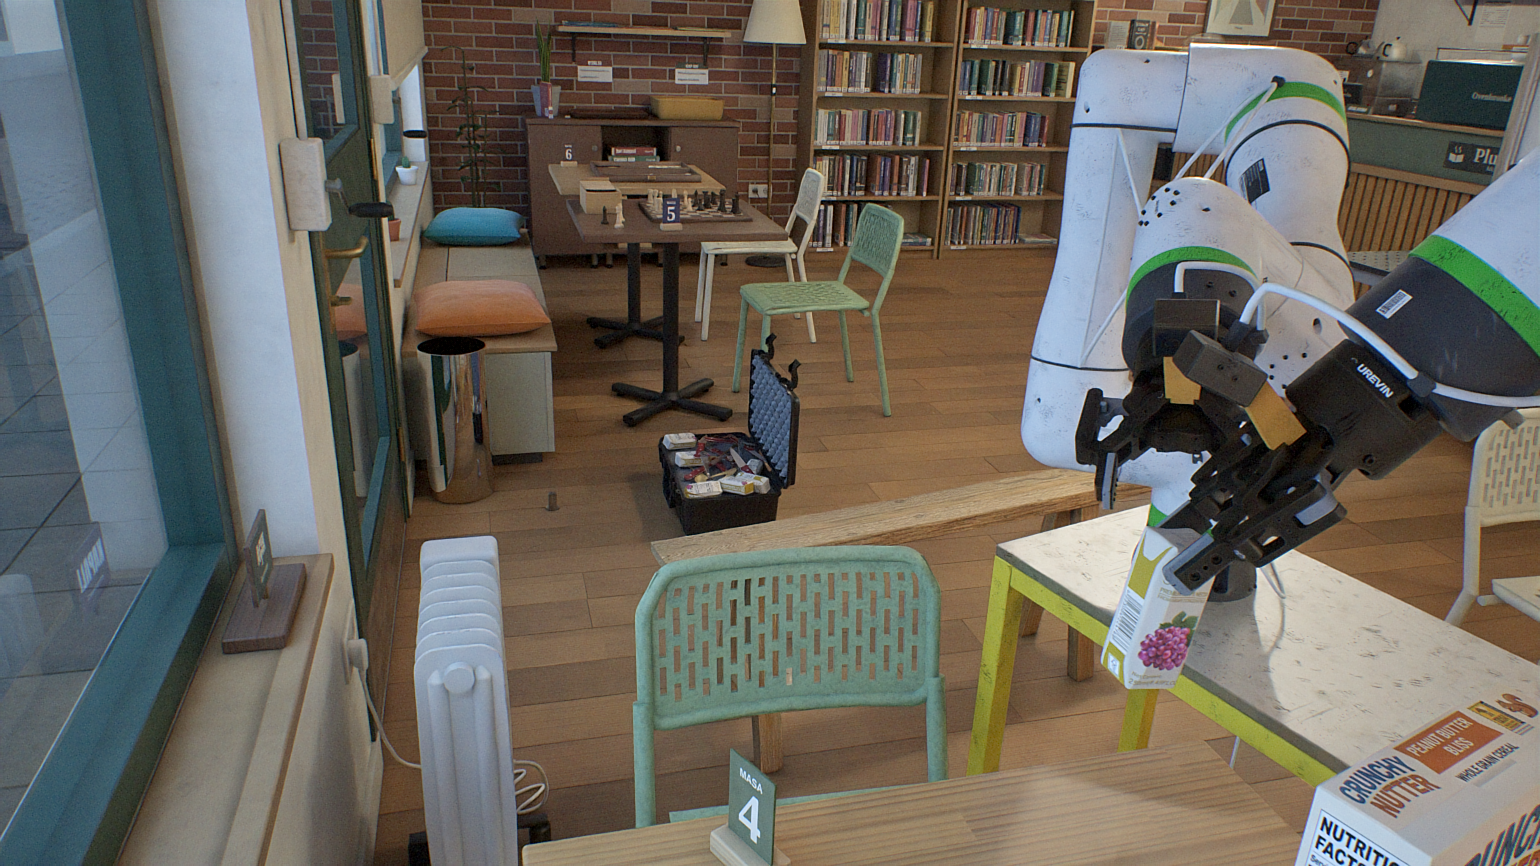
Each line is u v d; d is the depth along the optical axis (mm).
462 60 6050
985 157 7084
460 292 3490
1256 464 656
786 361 4768
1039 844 960
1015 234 7096
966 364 4834
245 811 1098
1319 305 587
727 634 1439
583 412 4062
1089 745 2293
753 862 896
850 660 1485
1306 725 1102
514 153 6306
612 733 2267
